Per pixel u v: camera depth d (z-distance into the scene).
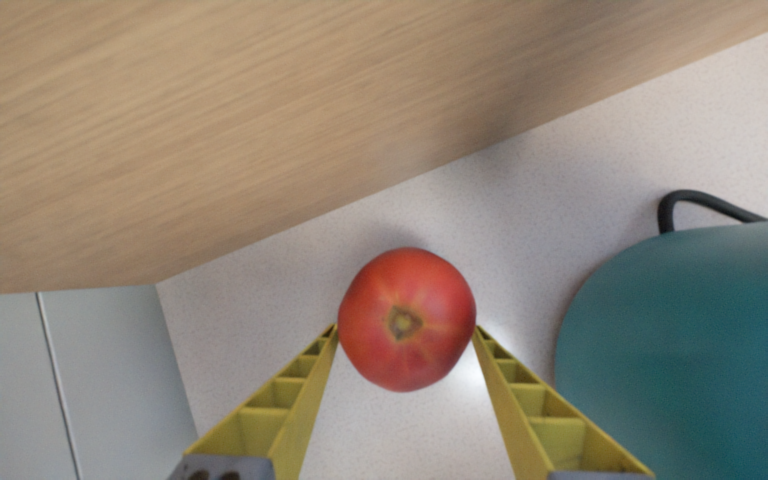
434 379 0.117
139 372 0.176
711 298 0.087
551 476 0.065
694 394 0.079
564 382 0.135
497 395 0.101
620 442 0.101
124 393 0.164
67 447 0.134
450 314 0.112
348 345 0.119
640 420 0.093
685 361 0.083
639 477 0.064
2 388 0.122
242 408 0.087
